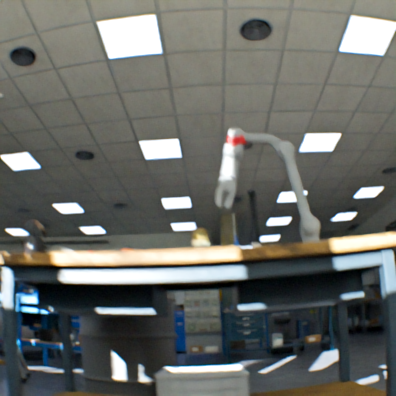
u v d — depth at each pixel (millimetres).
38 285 1455
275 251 1259
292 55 3668
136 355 1914
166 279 1275
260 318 6061
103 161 5794
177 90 4199
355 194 7908
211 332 6342
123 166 6019
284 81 4108
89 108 4380
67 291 1448
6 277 1267
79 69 3655
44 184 6483
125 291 1451
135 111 4546
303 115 4818
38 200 7239
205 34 3345
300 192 1522
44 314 4484
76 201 7417
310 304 1534
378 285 8926
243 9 3038
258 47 3550
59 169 5941
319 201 8207
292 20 3168
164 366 1994
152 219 8802
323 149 5774
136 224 9133
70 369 1705
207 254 1259
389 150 5861
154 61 3680
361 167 6507
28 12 2732
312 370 3654
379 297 7834
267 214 8892
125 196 7299
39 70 3560
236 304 1588
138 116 4661
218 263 1293
